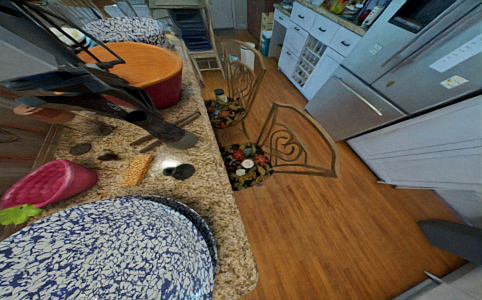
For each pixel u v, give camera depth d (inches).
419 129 30.60
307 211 40.62
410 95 25.93
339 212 40.98
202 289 5.99
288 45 62.39
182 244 7.92
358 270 33.96
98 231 8.09
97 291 7.02
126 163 11.47
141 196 8.80
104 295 6.96
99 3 54.33
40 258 6.84
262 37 83.28
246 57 68.12
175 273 7.42
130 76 14.48
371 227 39.30
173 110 15.04
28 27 3.85
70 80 4.23
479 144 23.70
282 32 74.96
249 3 92.28
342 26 37.36
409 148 33.80
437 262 35.76
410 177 36.12
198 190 10.63
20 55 2.84
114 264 7.60
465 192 39.41
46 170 9.21
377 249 36.54
